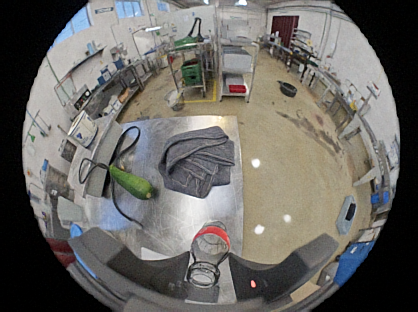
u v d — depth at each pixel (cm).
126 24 103.4
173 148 22.1
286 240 68.3
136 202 21.7
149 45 253.7
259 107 160.8
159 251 15.7
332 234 48.3
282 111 155.6
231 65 123.3
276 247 66.7
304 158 111.9
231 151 25.2
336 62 123.0
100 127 24.5
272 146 124.6
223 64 135.5
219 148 24.4
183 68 144.5
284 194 94.8
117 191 23.0
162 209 21.1
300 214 79.6
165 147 21.9
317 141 122.4
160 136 31.5
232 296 8.1
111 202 21.1
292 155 116.0
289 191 95.4
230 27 80.8
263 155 119.7
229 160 23.7
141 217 19.9
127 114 183.1
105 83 112.6
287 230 74.1
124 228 17.7
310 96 186.8
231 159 24.0
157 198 22.4
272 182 103.2
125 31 119.0
